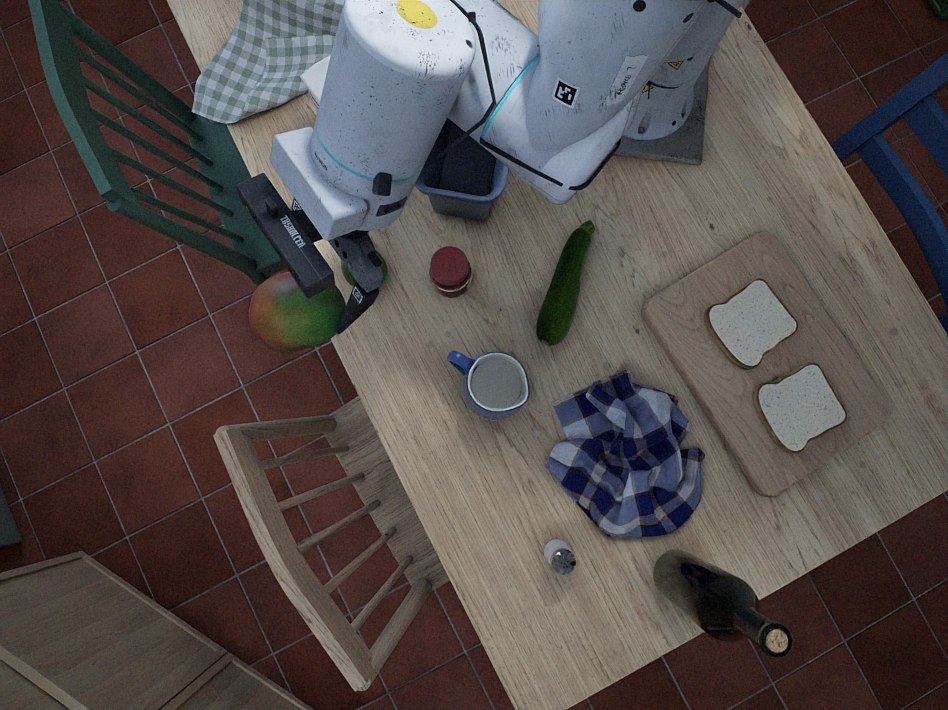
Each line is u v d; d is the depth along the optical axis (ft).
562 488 2.898
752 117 3.164
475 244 3.063
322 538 2.973
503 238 3.068
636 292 3.033
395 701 5.133
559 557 2.588
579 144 1.592
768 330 2.894
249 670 4.733
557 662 2.795
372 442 3.950
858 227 3.086
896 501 2.900
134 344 5.550
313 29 3.072
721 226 3.082
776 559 2.861
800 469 2.848
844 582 5.281
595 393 2.920
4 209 5.707
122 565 5.271
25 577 4.188
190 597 5.239
